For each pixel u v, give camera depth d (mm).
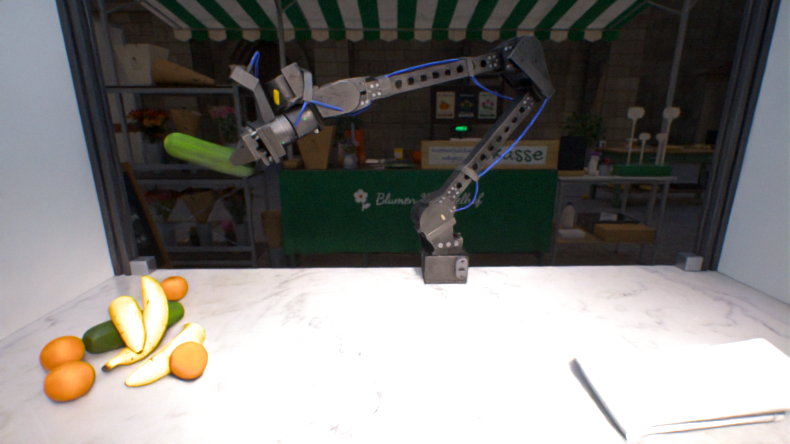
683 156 5256
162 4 3380
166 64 2755
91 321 702
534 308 749
